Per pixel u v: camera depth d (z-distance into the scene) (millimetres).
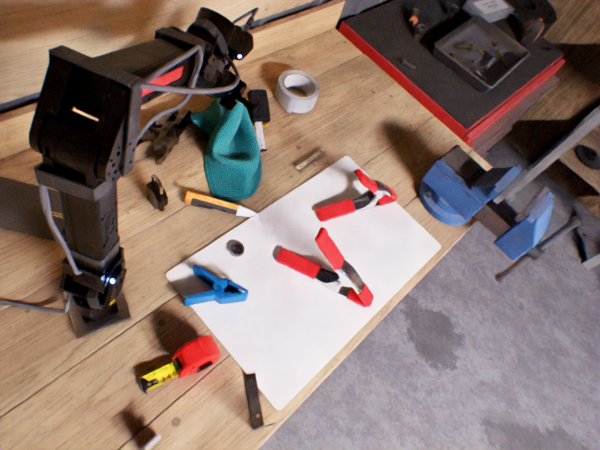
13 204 808
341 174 1068
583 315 2241
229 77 798
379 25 1456
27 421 653
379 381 1770
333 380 1721
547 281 2295
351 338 855
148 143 964
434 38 1507
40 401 670
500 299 2151
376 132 1185
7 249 770
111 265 658
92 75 455
